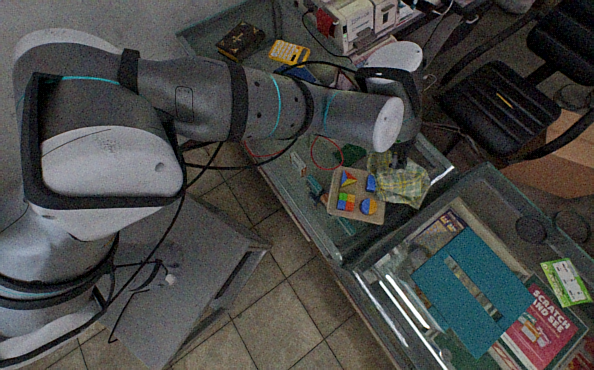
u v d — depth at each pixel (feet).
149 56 3.279
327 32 2.929
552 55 3.841
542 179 4.751
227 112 0.842
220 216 4.413
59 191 0.462
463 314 1.203
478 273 1.268
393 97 1.195
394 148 1.792
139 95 0.677
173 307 2.257
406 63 1.170
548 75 4.174
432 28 4.392
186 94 0.778
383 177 2.220
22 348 0.985
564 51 3.715
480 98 3.981
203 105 0.793
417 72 1.199
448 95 4.056
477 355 1.143
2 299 0.765
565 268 1.802
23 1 2.203
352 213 2.274
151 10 2.860
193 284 2.324
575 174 4.278
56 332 1.041
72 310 1.044
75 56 0.607
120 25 2.796
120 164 0.497
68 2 2.384
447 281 1.255
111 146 0.493
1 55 2.404
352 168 2.437
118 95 0.598
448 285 1.249
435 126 5.153
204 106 0.795
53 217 0.518
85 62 0.609
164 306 2.260
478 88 4.067
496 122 3.843
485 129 3.829
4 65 2.477
